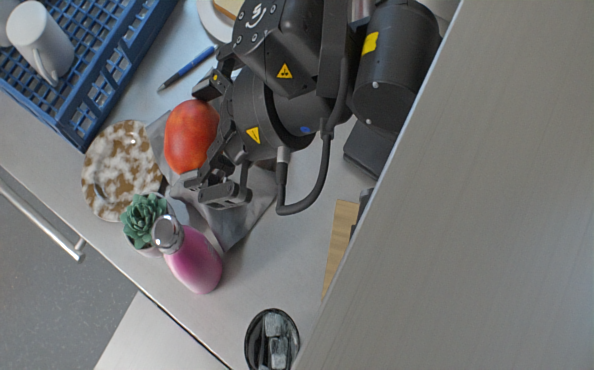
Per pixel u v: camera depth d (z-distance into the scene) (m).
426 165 0.188
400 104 0.325
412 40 0.318
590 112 0.189
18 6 0.874
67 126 0.830
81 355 1.687
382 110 0.338
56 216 1.851
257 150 0.431
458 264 0.176
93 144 0.883
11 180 1.912
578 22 0.201
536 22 0.203
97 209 0.845
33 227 1.845
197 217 0.842
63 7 1.001
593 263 0.172
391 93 0.318
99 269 1.775
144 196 0.791
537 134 0.188
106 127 0.909
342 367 0.169
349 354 0.170
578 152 0.185
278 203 0.404
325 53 0.329
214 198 0.456
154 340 0.785
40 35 0.856
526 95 0.194
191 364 0.769
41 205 1.870
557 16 0.203
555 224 0.177
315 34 0.325
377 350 0.170
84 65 0.955
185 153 0.508
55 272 1.785
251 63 0.346
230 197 0.444
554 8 0.204
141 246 0.754
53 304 1.749
